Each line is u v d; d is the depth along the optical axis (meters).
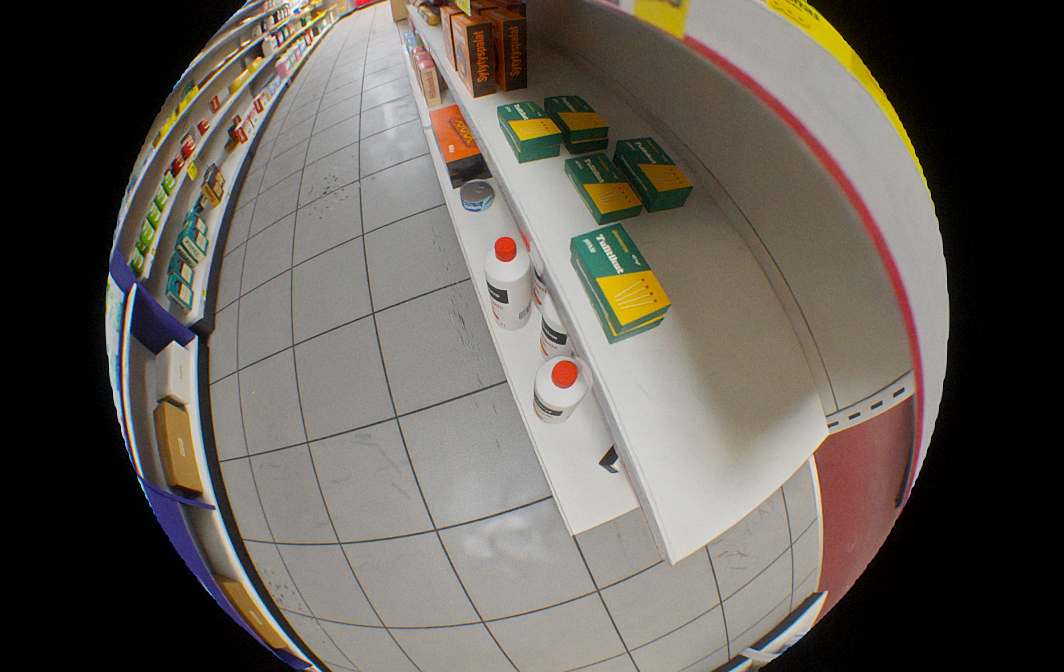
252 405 0.799
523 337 0.746
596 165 0.435
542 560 0.666
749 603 0.517
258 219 1.116
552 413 0.536
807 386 0.328
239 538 0.566
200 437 0.623
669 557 0.259
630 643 0.524
